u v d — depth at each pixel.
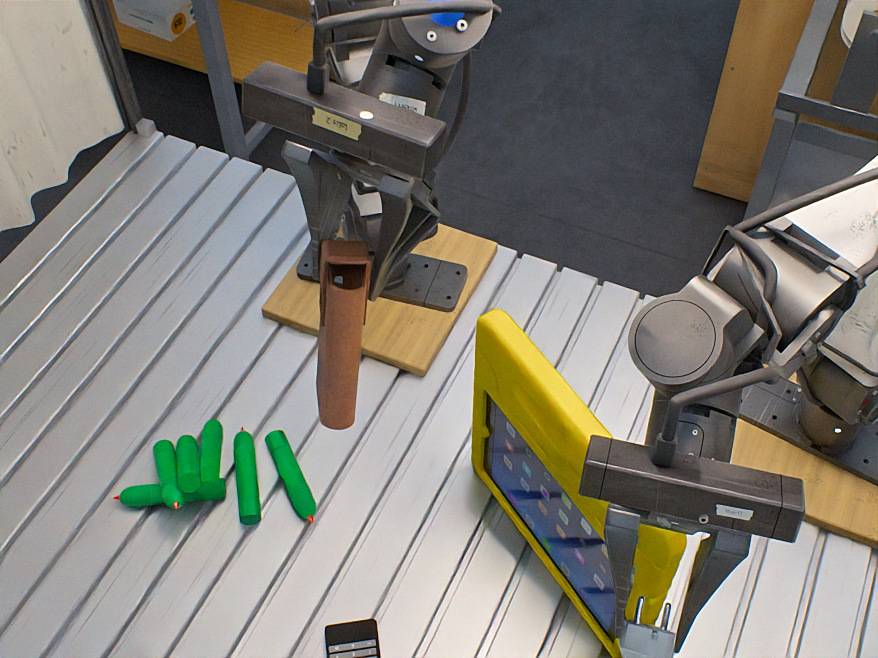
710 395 0.576
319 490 1.079
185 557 1.032
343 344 0.713
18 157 1.301
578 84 2.847
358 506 1.067
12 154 1.290
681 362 0.609
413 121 0.609
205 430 1.098
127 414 1.138
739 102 2.341
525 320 1.220
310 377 1.169
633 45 2.956
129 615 0.995
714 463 0.596
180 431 1.124
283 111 0.618
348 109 0.608
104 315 1.226
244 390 1.158
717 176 2.523
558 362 1.191
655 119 2.756
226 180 1.369
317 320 1.199
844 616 0.992
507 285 1.254
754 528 0.580
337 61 0.946
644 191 2.585
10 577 1.019
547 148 2.685
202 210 1.334
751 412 1.106
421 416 1.136
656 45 2.956
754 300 0.673
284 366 1.178
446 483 1.097
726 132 2.417
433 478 1.087
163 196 1.350
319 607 1.008
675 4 3.079
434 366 1.178
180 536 1.046
